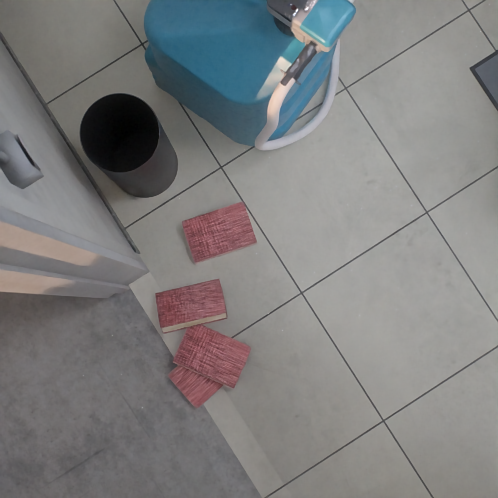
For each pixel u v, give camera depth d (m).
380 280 2.587
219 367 2.506
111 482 2.547
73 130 2.614
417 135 2.615
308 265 2.589
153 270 2.587
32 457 2.551
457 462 2.553
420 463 2.552
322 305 2.582
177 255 2.590
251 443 2.555
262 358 2.571
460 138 2.614
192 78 2.136
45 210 1.465
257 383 2.566
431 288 2.585
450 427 2.559
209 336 2.511
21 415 2.559
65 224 1.582
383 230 2.596
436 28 2.636
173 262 2.589
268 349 2.573
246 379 2.567
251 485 2.547
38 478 2.548
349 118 2.618
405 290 2.585
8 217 1.149
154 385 2.566
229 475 2.549
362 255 2.591
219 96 2.117
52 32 2.633
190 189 2.603
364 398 2.564
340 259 2.590
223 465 2.551
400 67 2.628
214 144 2.612
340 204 2.601
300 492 2.546
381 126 2.616
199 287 2.549
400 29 2.636
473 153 2.612
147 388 2.565
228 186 2.604
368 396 2.565
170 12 2.080
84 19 2.636
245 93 2.053
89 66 2.627
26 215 1.277
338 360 2.571
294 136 2.544
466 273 2.588
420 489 2.547
